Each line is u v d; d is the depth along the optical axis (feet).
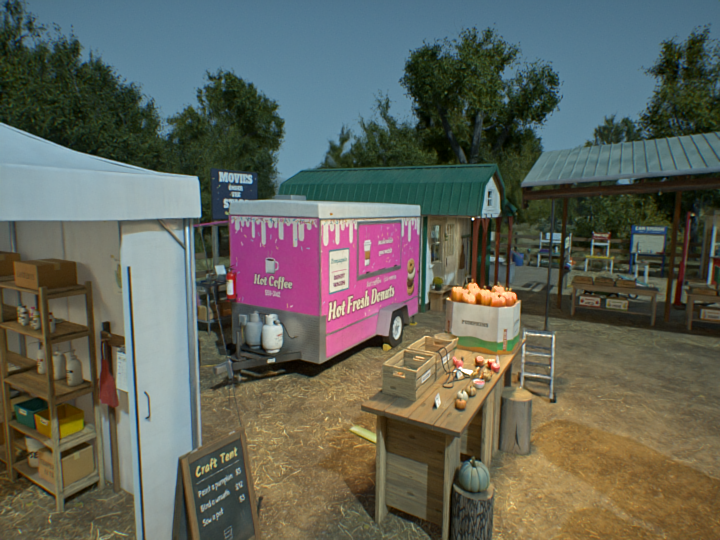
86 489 13.138
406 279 29.255
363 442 16.018
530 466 14.702
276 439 16.119
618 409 19.013
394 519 12.079
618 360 25.263
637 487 13.681
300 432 16.645
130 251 9.182
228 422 17.310
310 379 21.724
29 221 14.276
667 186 26.496
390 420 11.797
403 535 11.517
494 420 15.030
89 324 12.486
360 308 24.091
